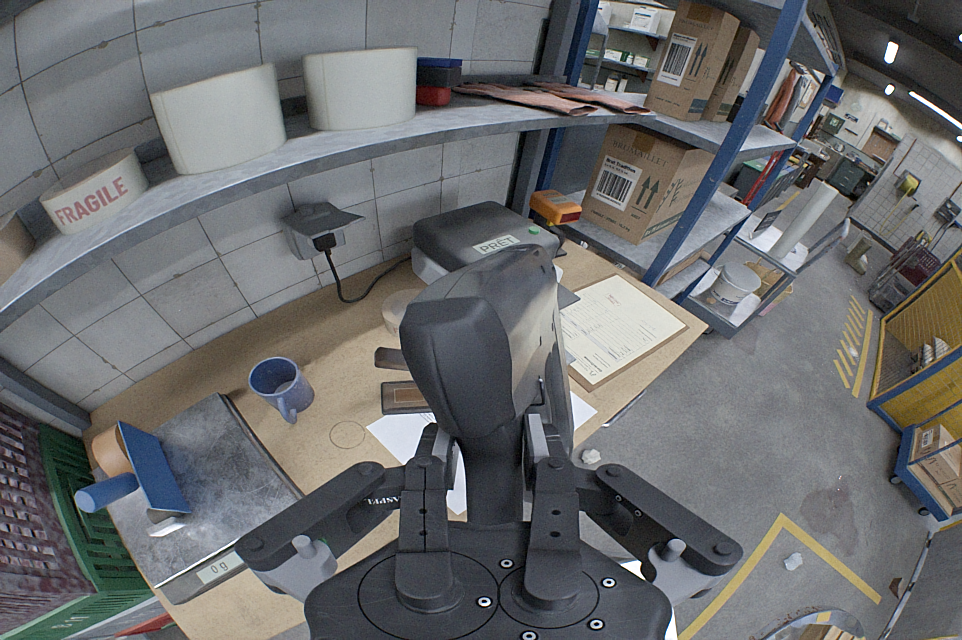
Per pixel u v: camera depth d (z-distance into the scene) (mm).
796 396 1717
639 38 1993
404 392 593
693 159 703
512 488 141
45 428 375
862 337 2152
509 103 437
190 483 407
